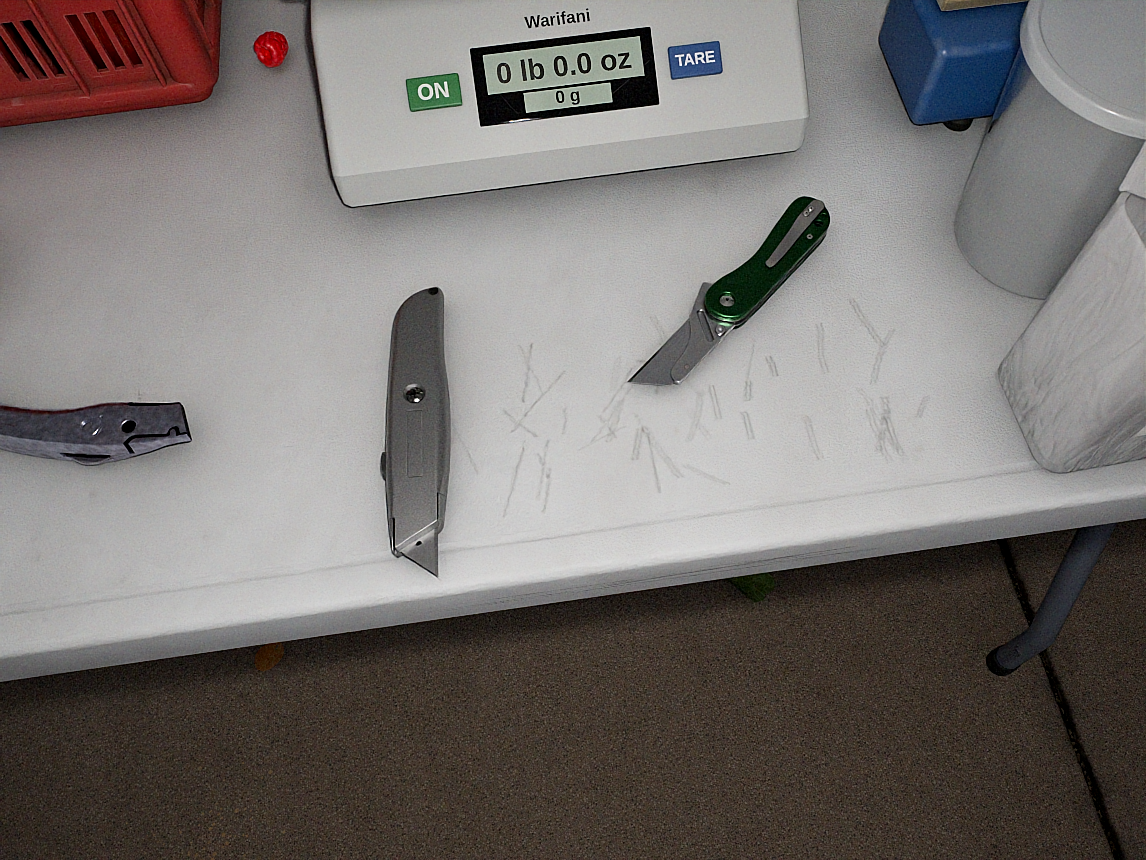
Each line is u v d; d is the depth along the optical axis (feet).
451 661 3.913
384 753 3.753
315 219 1.896
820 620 3.945
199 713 3.847
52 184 1.960
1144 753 3.666
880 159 1.922
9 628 1.525
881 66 2.043
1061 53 1.793
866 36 2.086
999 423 1.640
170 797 3.702
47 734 3.828
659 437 1.647
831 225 1.849
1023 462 1.605
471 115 1.774
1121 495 1.580
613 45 1.772
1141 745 3.680
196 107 2.049
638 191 1.903
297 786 3.706
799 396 1.676
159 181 1.955
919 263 1.801
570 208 1.889
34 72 1.930
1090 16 1.781
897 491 1.587
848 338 1.728
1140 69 1.858
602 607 3.999
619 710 3.802
